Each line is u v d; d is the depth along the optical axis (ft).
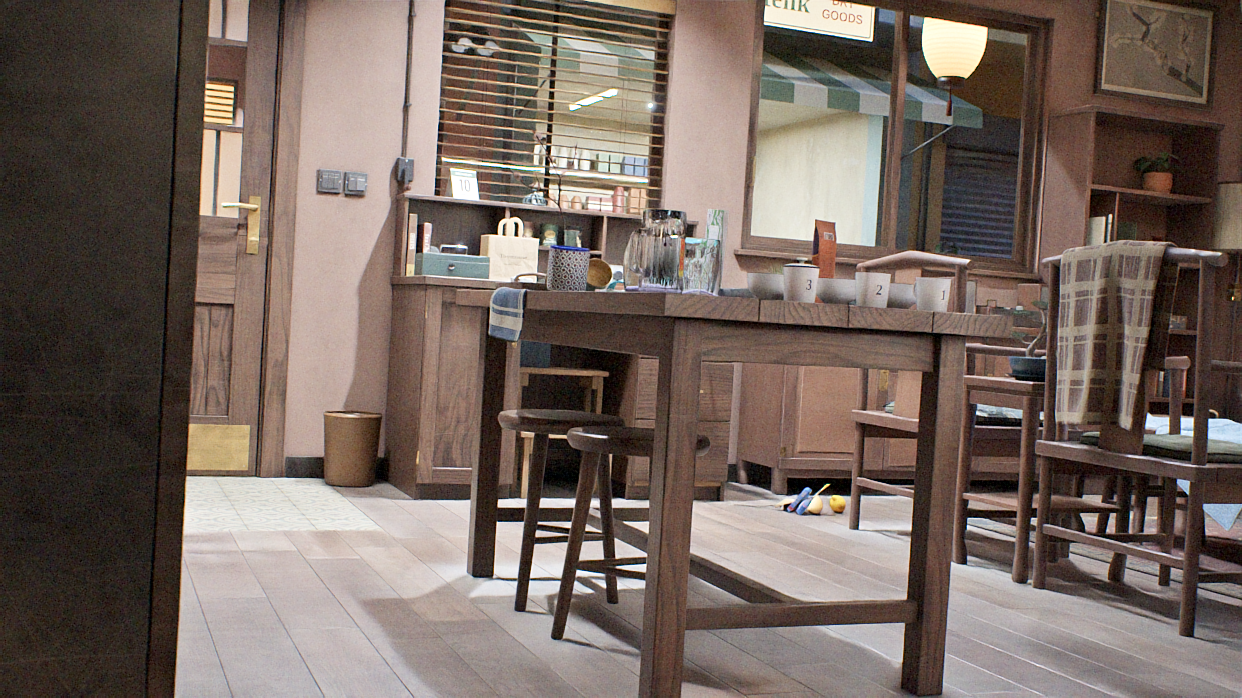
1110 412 11.668
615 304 8.151
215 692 7.695
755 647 9.548
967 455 13.571
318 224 17.002
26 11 2.928
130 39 3.010
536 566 12.098
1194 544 10.775
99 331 3.016
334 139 17.023
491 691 8.045
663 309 7.467
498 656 8.867
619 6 18.495
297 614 9.705
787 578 12.254
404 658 8.675
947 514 8.524
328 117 16.981
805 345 8.137
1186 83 22.207
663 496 7.770
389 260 17.367
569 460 18.365
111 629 3.058
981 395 13.348
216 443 16.667
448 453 15.839
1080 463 12.619
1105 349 11.635
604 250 17.964
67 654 3.026
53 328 2.980
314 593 10.432
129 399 3.047
